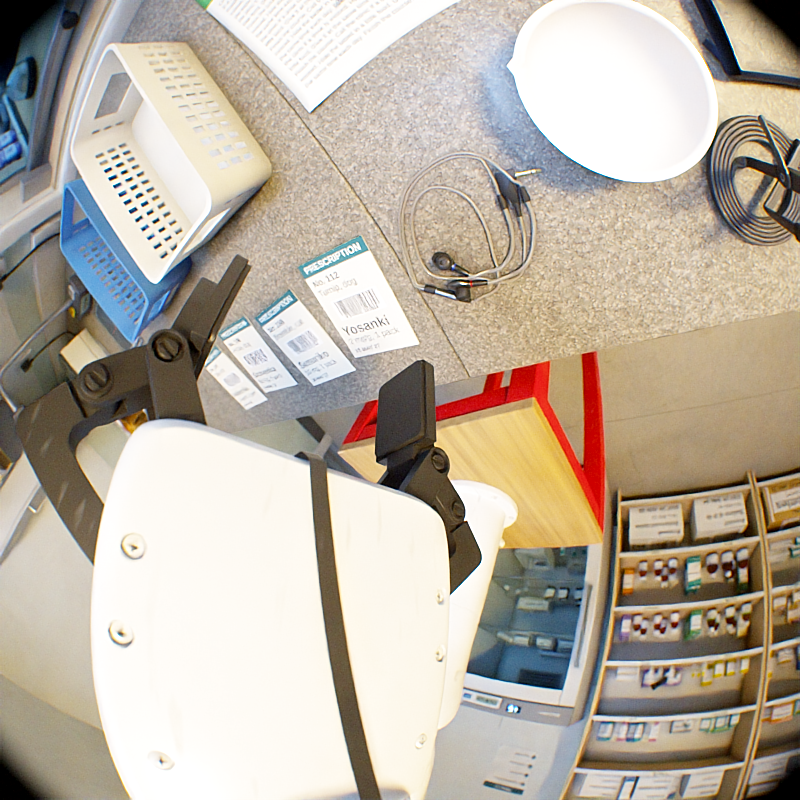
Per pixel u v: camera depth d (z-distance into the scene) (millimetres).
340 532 79
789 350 745
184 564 53
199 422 74
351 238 276
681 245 173
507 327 288
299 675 54
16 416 349
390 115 186
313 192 251
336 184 240
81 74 123
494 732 1282
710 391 1077
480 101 161
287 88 181
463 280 260
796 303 137
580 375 1325
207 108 176
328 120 199
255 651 52
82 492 53
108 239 259
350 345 370
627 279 213
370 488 94
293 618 61
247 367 478
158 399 69
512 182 193
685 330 215
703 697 764
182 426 66
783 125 58
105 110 196
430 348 337
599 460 512
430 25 124
